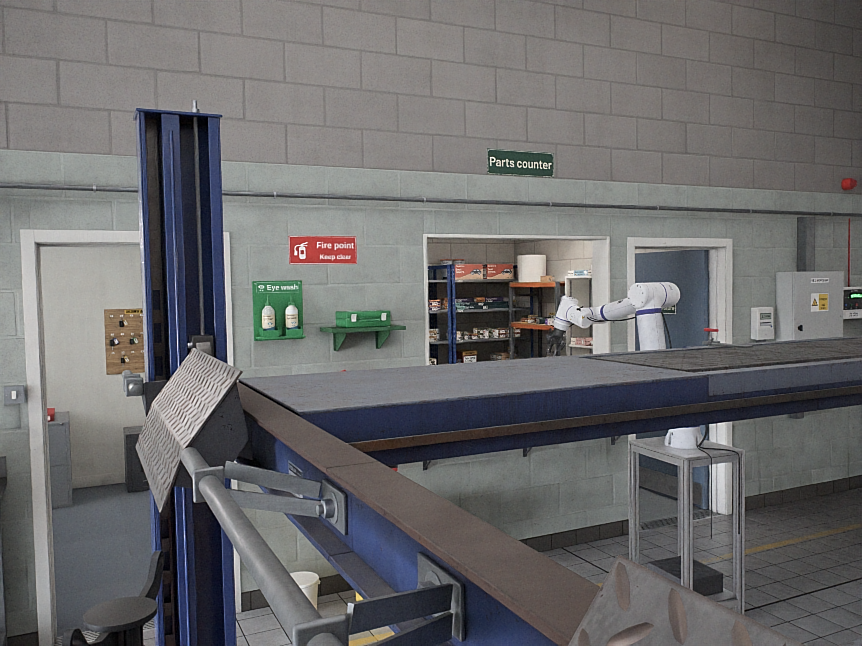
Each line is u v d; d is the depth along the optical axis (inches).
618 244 203.90
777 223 229.74
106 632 34.36
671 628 14.04
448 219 181.55
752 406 75.98
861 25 242.80
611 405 68.27
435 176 179.66
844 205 242.53
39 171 143.76
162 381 79.21
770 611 159.04
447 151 180.77
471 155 183.60
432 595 27.32
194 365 68.66
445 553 26.62
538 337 324.33
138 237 151.28
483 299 328.99
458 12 180.63
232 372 54.77
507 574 24.49
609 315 171.69
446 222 181.34
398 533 34.11
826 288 230.43
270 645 148.01
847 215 240.28
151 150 87.89
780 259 230.87
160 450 59.93
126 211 150.61
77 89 146.01
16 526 144.34
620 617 15.08
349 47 169.27
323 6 166.42
